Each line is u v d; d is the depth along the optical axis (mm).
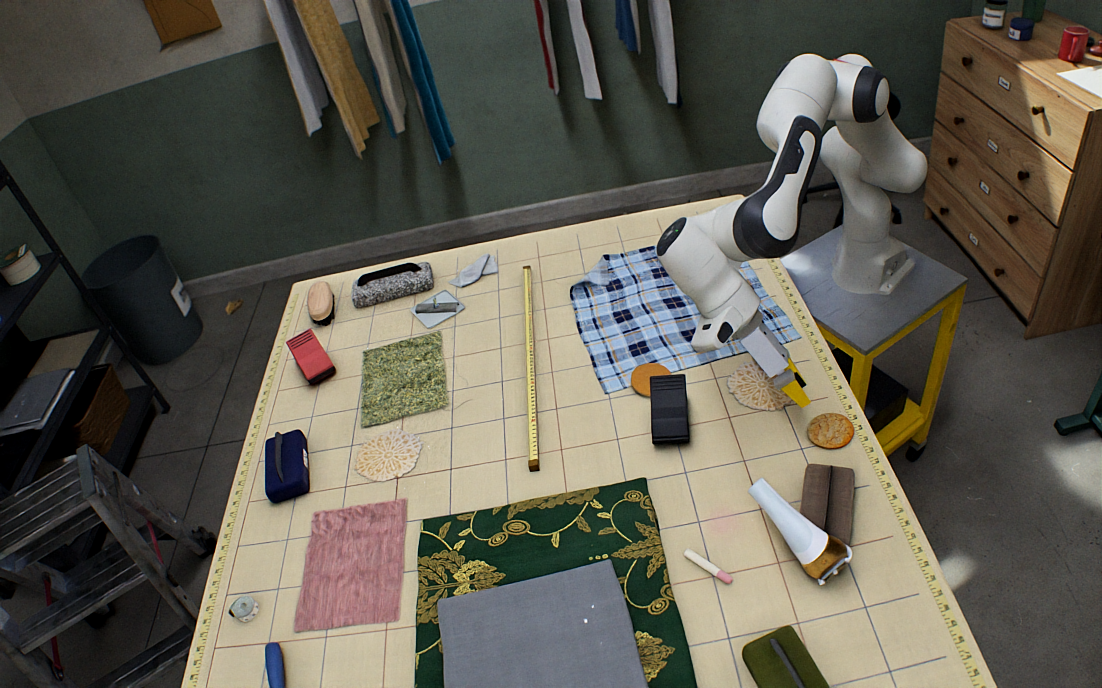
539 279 1663
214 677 1027
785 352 1155
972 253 2655
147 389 2815
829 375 1295
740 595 1009
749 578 1026
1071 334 2391
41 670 1537
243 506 1288
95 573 1948
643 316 1504
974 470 2063
